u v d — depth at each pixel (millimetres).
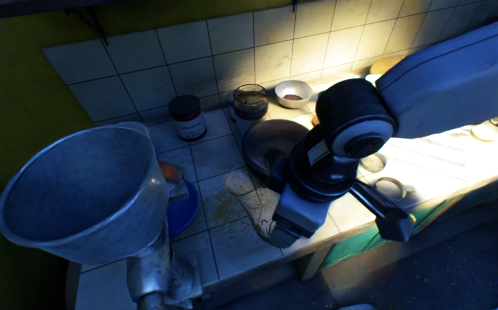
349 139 164
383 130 160
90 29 632
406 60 161
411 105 151
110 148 307
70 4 422
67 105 751
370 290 1206
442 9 962
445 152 698
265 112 677
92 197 320
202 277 505
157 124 848
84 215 308
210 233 569
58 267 1072
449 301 1159
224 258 529
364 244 1125
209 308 1111
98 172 321
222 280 507
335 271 1272
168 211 609
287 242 302
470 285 1200
